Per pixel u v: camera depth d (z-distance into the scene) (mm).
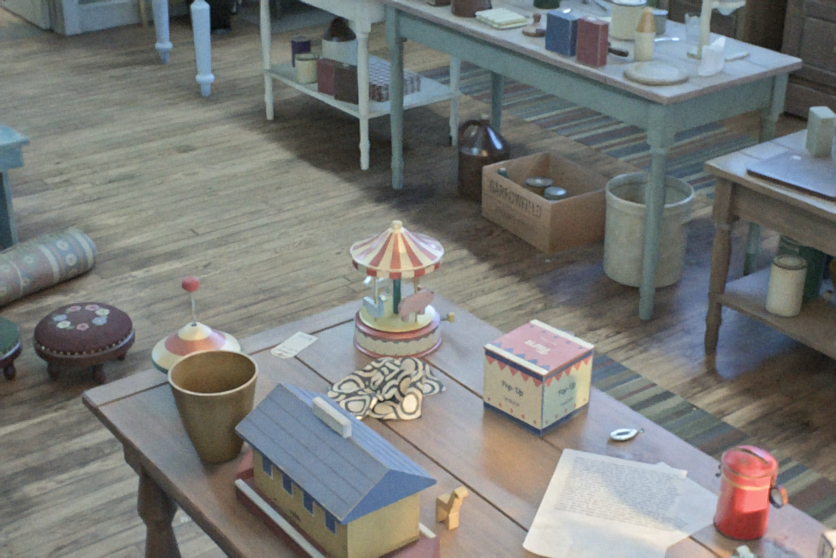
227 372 2286
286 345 2610
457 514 2076
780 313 3904
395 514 1954
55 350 3860
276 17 7464
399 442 2304
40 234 4918
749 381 3970
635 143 5759
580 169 4992
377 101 5536
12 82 6532
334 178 5411
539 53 4321
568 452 2274
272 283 4555
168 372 2207
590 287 4528
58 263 4466
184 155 5643
